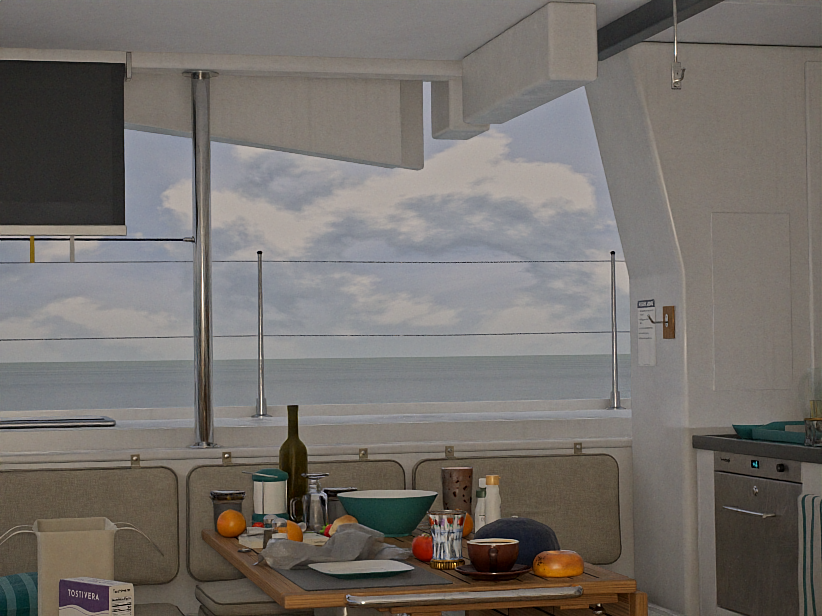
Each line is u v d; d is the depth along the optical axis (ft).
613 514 18.109
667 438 17.335
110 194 17.109
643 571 18.002
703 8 14.298
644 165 17.225
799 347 17.255
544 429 18.668
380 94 18.386
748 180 17.181
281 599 10.452
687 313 16.984
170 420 19.892
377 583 10.782
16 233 16.840
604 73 17.671
